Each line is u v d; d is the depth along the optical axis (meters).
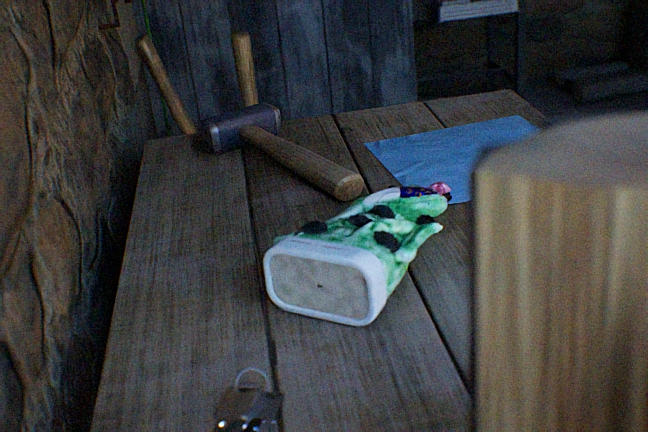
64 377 0.619
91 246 0.753
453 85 3.704
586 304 0.242
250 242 0.735
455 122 0.975
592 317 0.244
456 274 0.648
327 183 0.795
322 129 0.999
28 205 0.584
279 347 0.579
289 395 0.528
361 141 0.947
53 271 0.612
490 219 0.243
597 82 3.350
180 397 0.537
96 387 0.697
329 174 0.798
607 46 3.739
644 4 3.490
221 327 0.610
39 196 0.639
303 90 2.469
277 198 0.820
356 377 0.538
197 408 0.525
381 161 0.879
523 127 0.934
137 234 0.774
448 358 0.548
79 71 0.871
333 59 2.442
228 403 0.515
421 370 0.538
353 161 0.894
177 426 0.510
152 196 0.856
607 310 0.241
